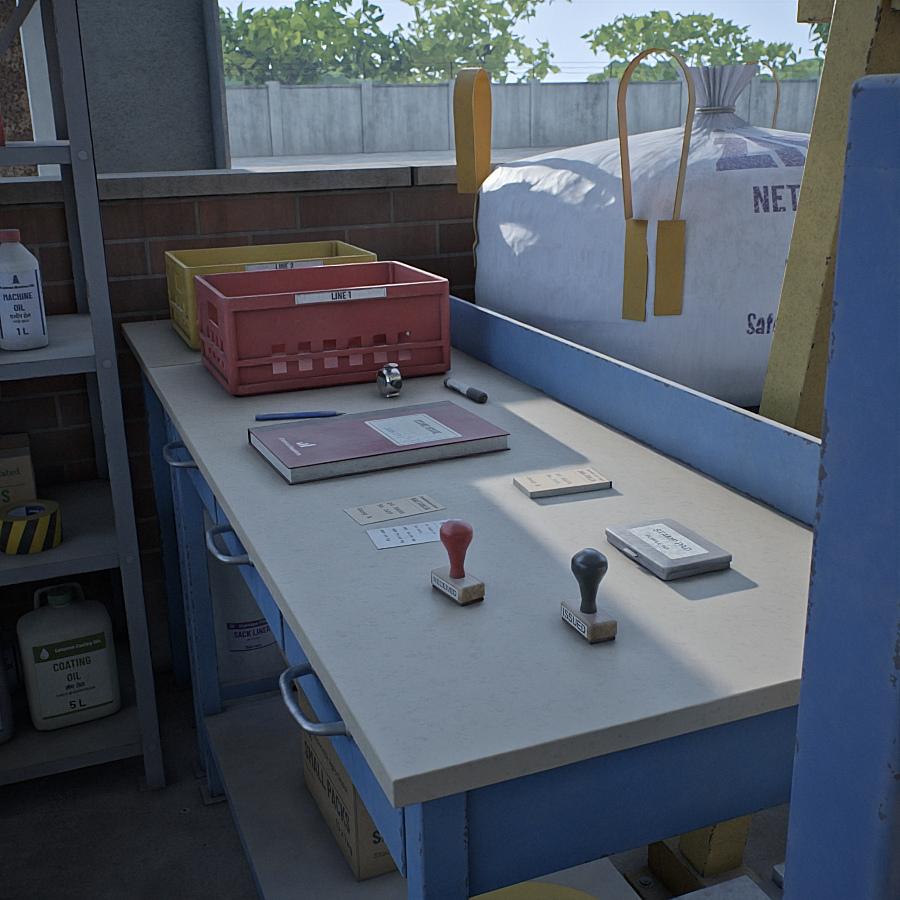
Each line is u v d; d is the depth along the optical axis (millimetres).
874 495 615
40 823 2207
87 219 1956
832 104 1338
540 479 1362
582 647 955
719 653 940
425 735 825
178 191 2477
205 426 1657
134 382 2570
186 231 2521
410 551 1171
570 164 2230
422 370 1925
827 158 1358
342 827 1769
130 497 2122
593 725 834
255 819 1885
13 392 2474
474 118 2648
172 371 2017
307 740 1918
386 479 1401
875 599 625
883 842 647
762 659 928
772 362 1511
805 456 1208
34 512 2222
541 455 1485
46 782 2343
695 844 1876
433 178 2696
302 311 1820
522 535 1208
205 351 2045
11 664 2464
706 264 1956
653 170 2026
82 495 2472
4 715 2259
